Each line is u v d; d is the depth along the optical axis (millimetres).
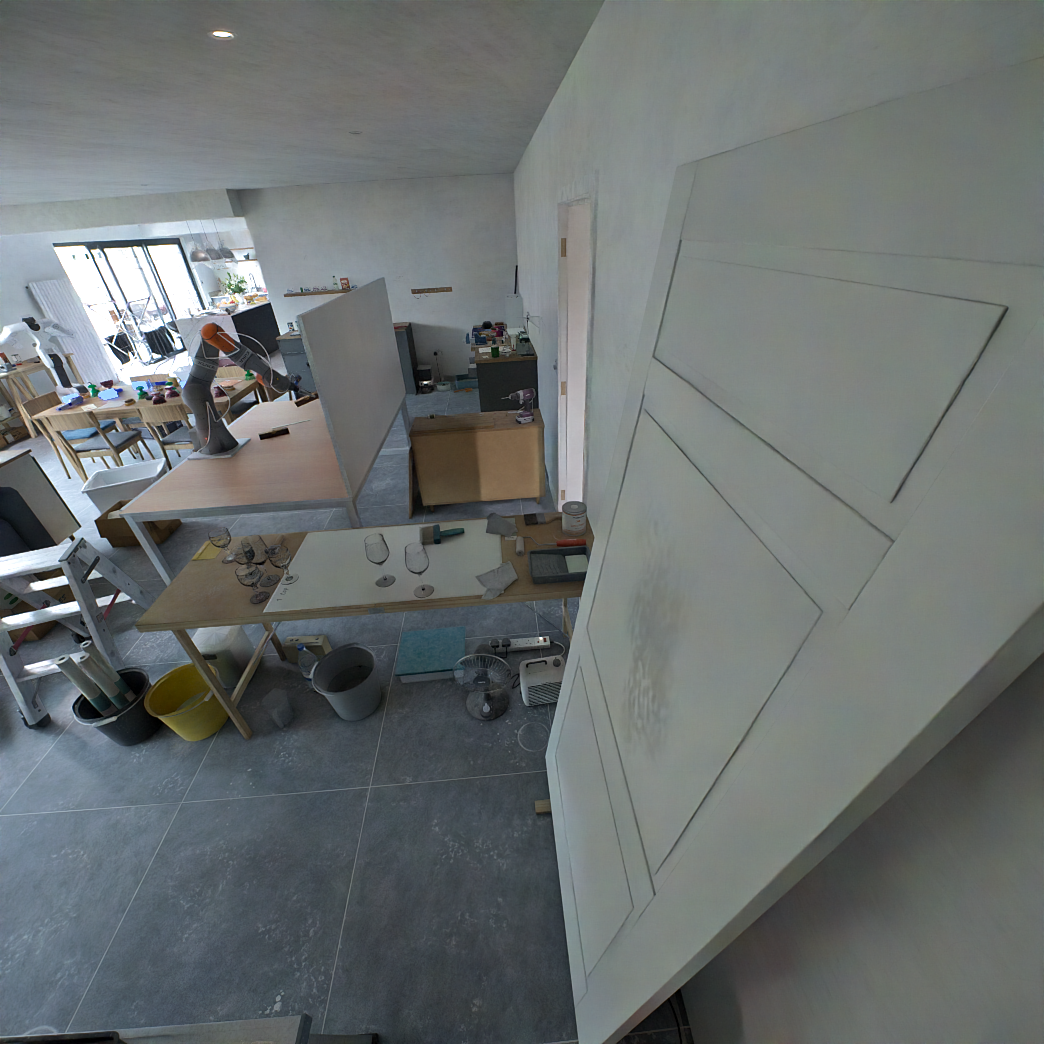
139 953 1476
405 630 2667
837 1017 630
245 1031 979
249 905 1581
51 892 1627
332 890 1612
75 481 4615
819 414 479
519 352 4401
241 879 1649
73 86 1710
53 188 4173
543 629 2624
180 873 1670
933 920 465
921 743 365
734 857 589
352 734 2124
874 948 552
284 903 1583
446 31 1488
